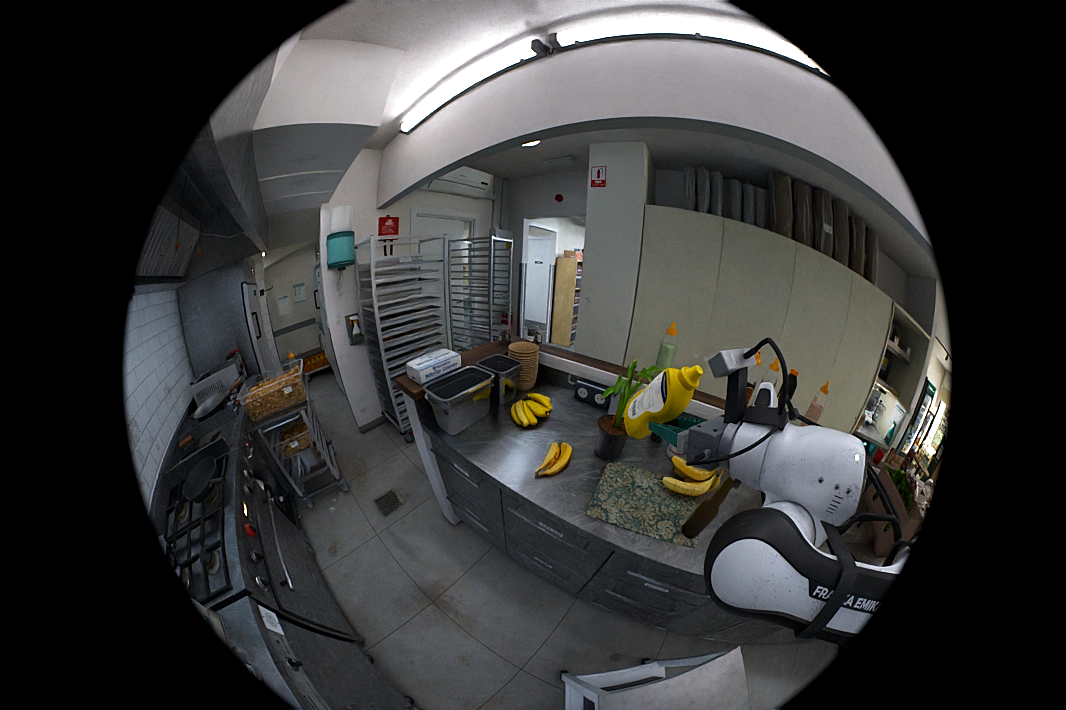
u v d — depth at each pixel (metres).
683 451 0.282
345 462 1.577
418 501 1.423
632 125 0.468
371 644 0.432
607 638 0.659
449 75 0.504
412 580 0.891
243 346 0.933
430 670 0.413
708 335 1.474
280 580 0.258
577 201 2.178
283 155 0.280
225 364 0.711
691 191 1.190
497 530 0.937
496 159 1.796
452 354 0.988
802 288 0.886
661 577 0.469
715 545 0.128
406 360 1.752
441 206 1.937
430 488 1.548
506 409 1.039
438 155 0.882
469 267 2.525
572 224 4.068
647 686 0.165
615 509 0.593
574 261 3.793
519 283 2.997
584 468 0.749
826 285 0.727
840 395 0.799
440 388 0.879
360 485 1.417
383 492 1.420
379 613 0.631
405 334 1.760
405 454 1.818
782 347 1.119
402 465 1.701
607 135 1.186
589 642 0.650
